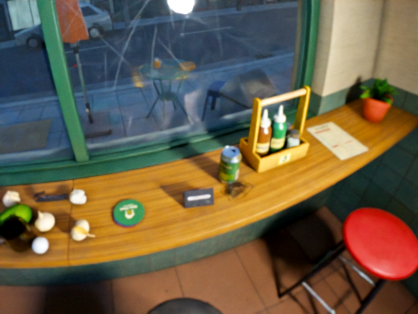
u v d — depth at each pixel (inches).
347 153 23.36
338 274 28.54
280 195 21.23
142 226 21.40
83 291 38.00
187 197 22.88
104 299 36.06
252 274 35.71
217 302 32.03
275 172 24.64
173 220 21.55
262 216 20.13
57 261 18.09
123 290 37.78
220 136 34.29
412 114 24.89
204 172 27.62
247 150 27.73
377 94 26.45
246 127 34.67
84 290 38.23
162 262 40.39
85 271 38.34
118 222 22.08
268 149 27.12
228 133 34.43
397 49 27.59
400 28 26.53
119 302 35.22
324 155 24.63
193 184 26.03
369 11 28.83
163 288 37.18
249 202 21.58
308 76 33.72
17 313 32.38
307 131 30.18
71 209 24.57
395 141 22.33
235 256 40.88
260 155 26.32
